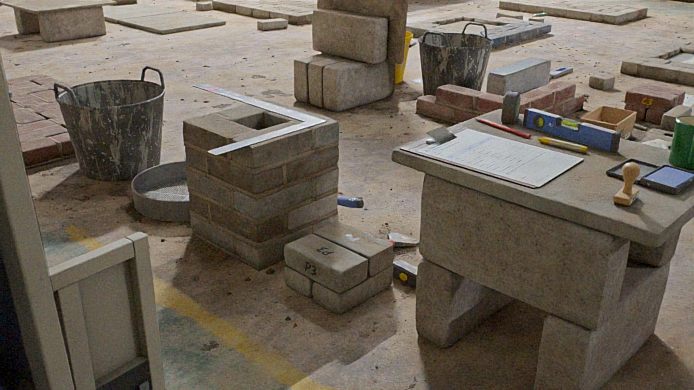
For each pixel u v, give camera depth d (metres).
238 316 1.755
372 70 3.456
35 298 0.463
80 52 4.505
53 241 2.111
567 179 1.398
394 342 1.662
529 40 5.055
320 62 3.398
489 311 1.746
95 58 4.354
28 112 3.057
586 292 1.323
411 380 1.534
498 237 1.429
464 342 1.666
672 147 1.474
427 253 1.581
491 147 1.556
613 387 1.521
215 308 1.787
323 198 2.076
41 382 0.496
